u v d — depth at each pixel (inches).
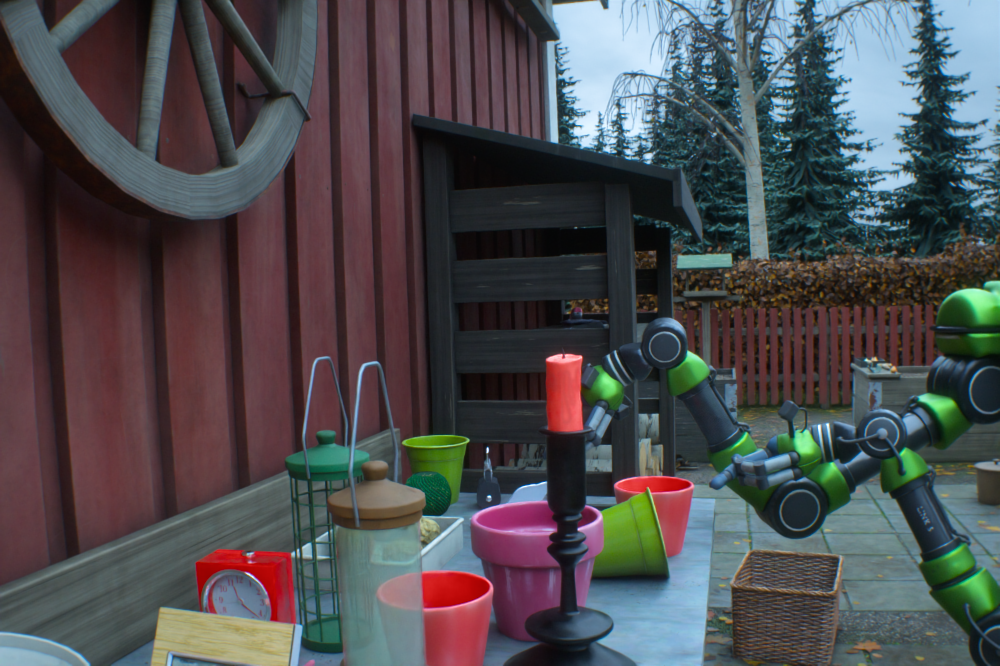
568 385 29.37
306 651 34.39
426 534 46.24
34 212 31.70
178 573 37.41
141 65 37.93
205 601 35.15
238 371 45.44
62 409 32.53
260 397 46.96
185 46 40.07
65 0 31.96
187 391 40.40
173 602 36.93
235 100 44.56
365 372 60.75
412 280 70.59
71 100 29.11
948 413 52.11
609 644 34.25
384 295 64.31
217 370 42.93
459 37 83.17
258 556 36.02
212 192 38.02
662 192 75.52
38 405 31.86
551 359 30.00
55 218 32.05
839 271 339.46
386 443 61.39
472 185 86.73
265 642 25.12
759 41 437.86
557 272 69.70
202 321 41.71
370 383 61.56
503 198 70.53
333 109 57.21
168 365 39.01
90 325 33.89
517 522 38.75
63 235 32.36
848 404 324.78
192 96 40.76
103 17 34.24
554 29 110.72
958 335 52.35
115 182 31.53
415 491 26.14
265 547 44.88
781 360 346.51
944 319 54.52
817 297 344.84
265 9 47.39
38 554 30.52
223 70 44.61
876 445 46.55
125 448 35.86
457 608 29.05
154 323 39.03
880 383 217.94
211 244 42.51
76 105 29.37
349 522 25.00
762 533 161.59
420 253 71.84
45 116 28.19
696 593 39.66
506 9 101.85
